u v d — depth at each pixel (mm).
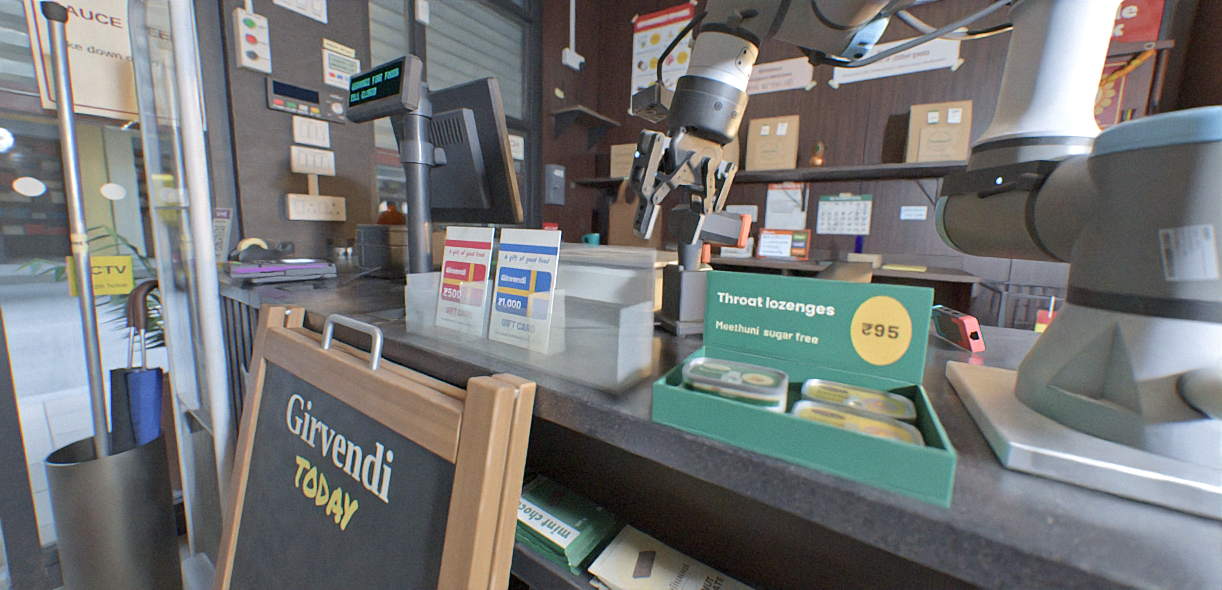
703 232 529
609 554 415
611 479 503
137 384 1014
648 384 363
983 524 198
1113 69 1533
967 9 1752
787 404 323
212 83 1255
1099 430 254
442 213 903
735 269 2400
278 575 493
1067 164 306
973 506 212
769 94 2221
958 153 1667
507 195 770
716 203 464
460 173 789
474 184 778
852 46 371
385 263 941
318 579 442
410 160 752
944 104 1709
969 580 198
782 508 245
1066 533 194
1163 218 241
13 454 1018
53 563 1083
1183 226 235
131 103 1140
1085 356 268
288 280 870
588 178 2829
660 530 470
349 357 466
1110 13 328
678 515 455
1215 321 230
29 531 1049
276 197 1379
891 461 220
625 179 2448
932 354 484
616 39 2714
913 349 304
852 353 324
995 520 202
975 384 340
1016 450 243
